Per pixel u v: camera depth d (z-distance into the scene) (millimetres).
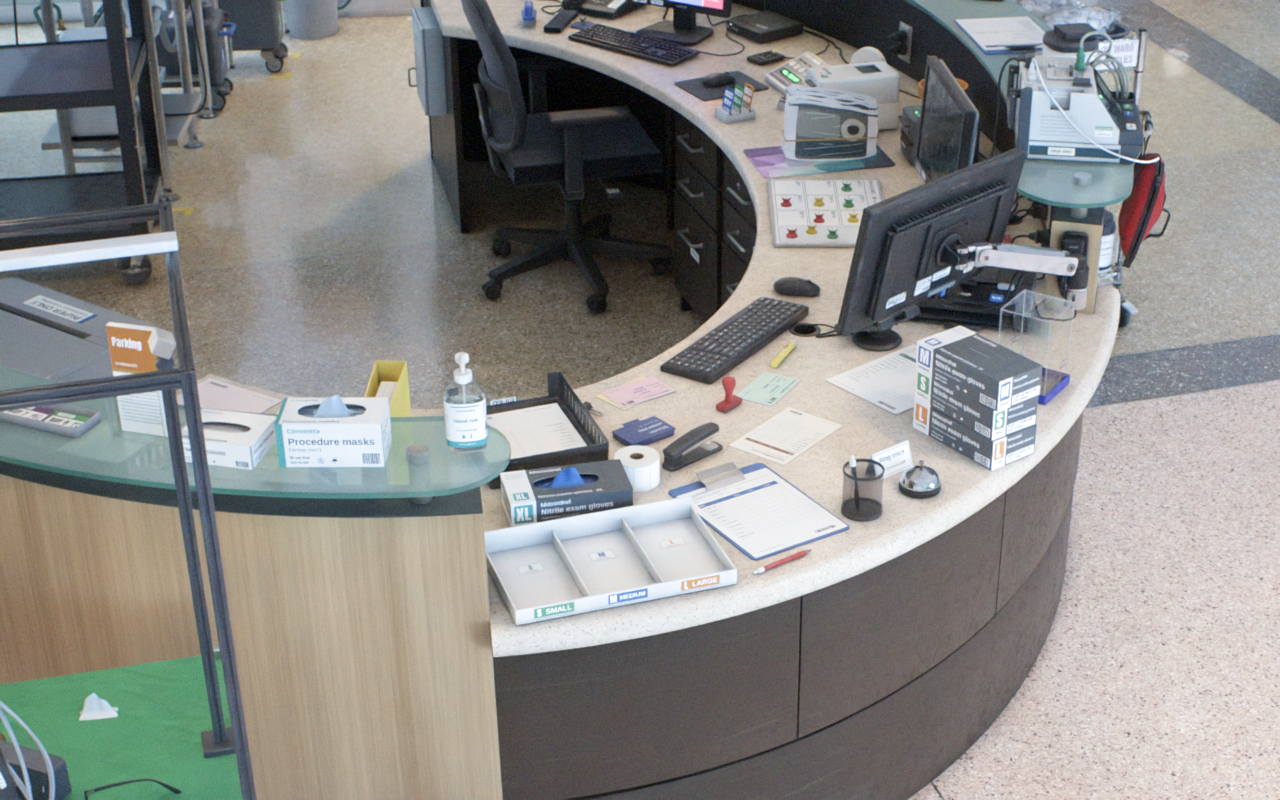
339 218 7393
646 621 3859
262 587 3784
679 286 6667
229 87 8484
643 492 4234
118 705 3415
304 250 7151
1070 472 5008
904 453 4321
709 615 3904
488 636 3852
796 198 5545
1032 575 4848
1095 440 6059
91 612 3907
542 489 4101
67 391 2600
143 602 3854
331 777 4004
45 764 3161
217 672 3500
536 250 6862
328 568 3752
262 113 8317
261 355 6461
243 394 4575
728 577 3928
